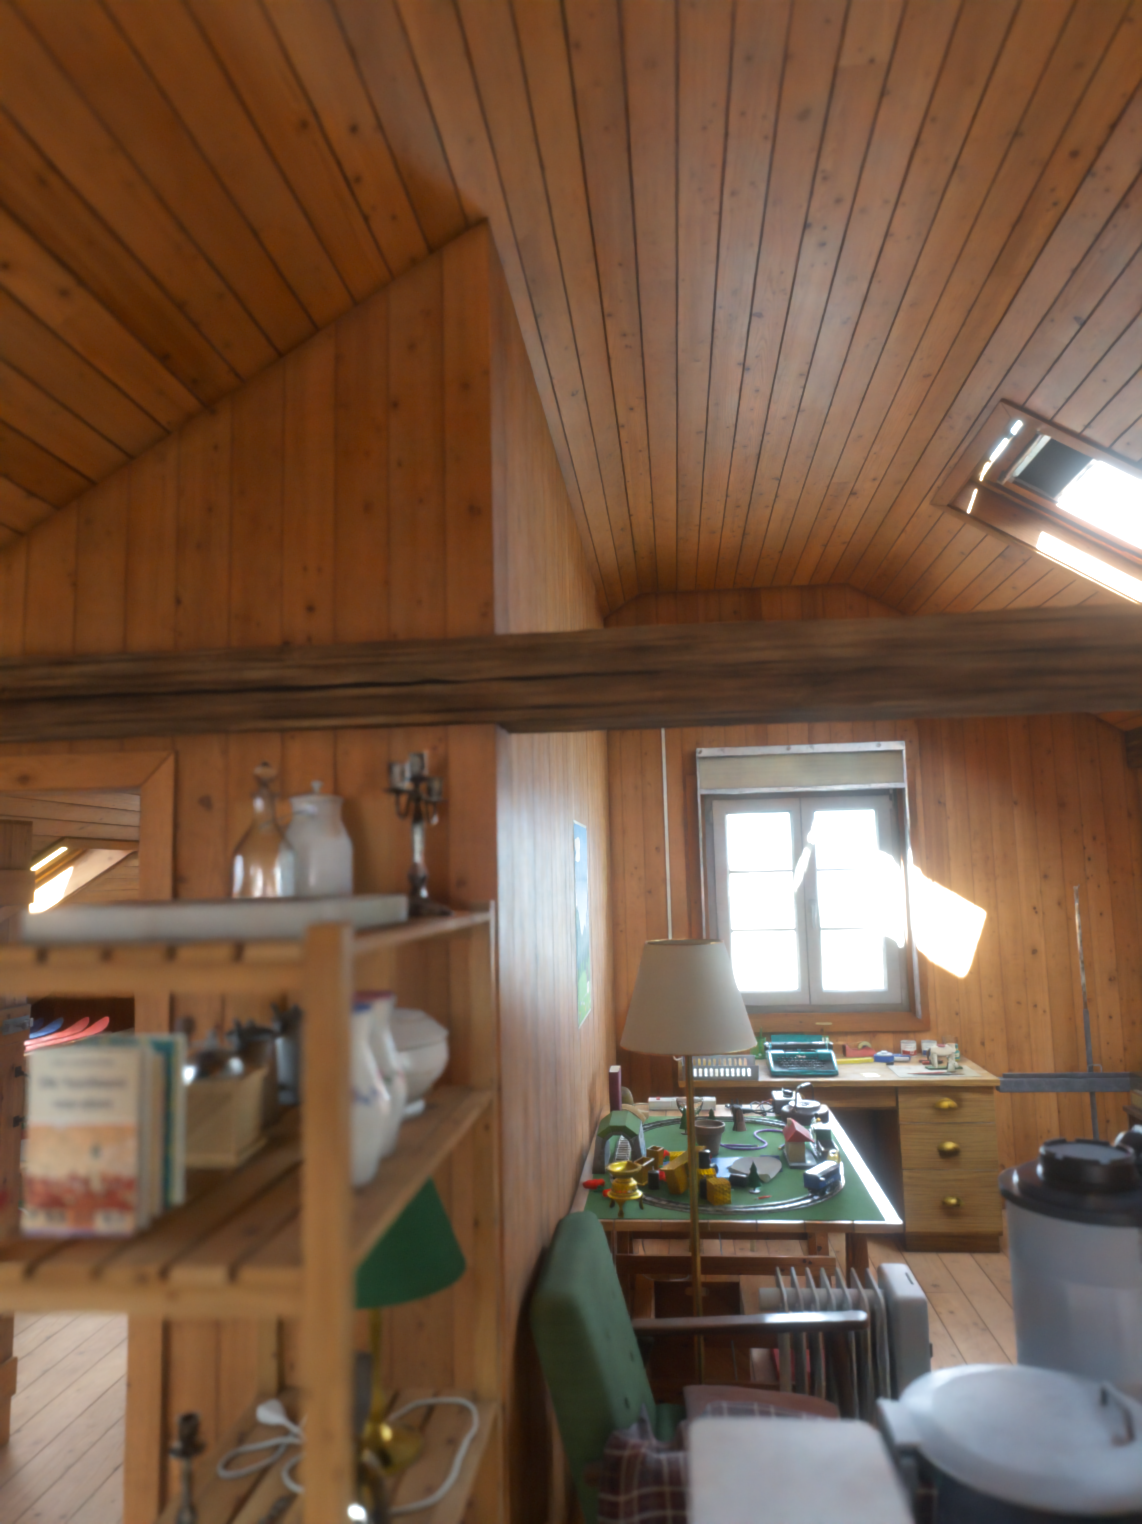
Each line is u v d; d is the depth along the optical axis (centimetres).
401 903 149.3
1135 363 268.5
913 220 237.2
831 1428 129.0
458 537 205.1
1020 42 186.5
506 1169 193.8
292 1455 161.9
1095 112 204.5
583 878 373.2
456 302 211.0
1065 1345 188.7
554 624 309.3
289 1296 101.1
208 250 177.6
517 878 219.7
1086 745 516.9
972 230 241.6
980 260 253.6
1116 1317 184.4
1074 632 187.0
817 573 519.2
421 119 179.9
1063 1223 190.3
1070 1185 196.0
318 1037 103.0
